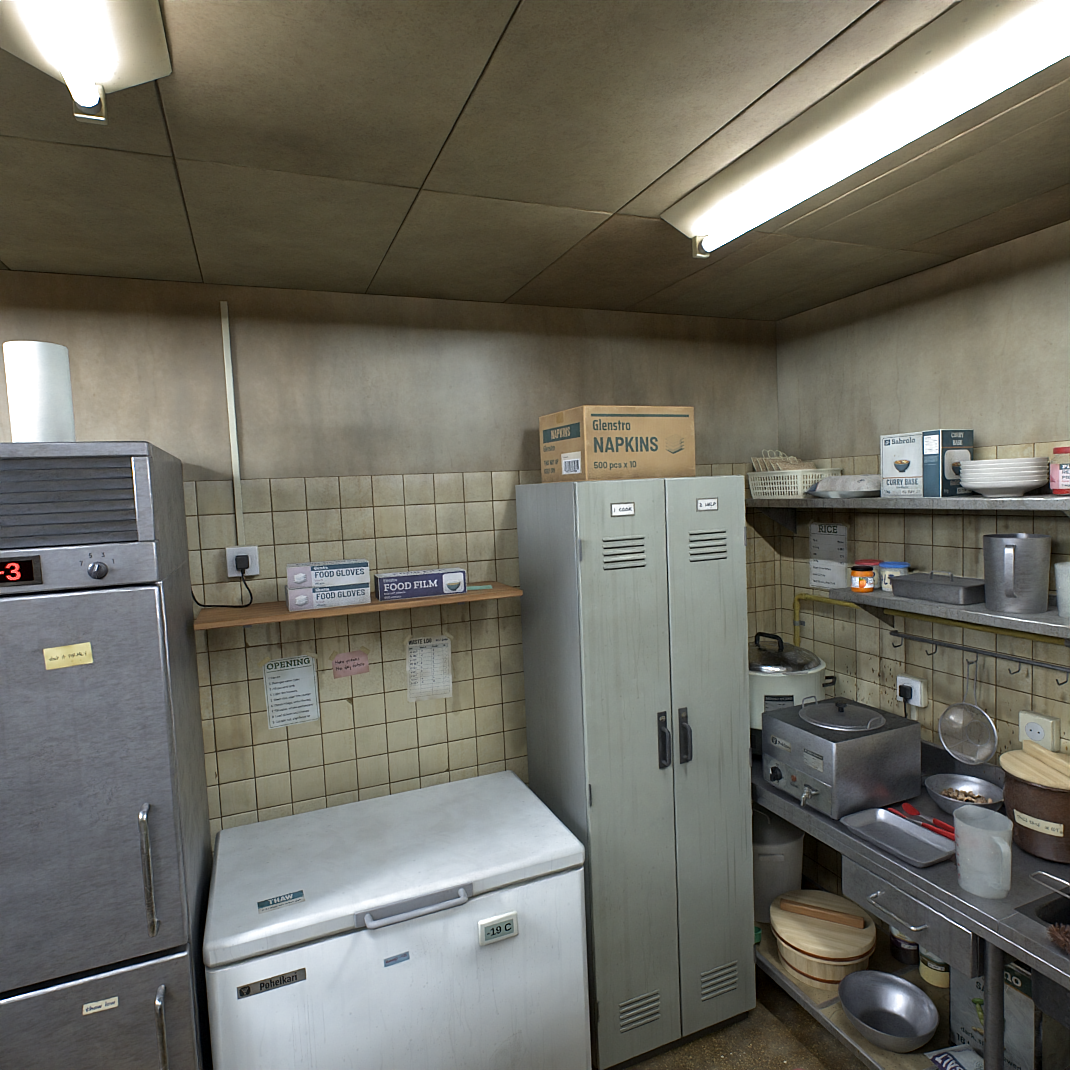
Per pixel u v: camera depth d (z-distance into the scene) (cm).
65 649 127.6
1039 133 127.6
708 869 209.8
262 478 201.5
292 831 189.0
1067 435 176.9
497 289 211.7
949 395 205.9
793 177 131.4
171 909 136.6
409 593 198.1
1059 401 178.1
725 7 89.9
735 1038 215.8
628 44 96.6
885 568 214.2
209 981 143.5
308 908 153.2
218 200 140.7
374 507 214.3
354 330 209.4
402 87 104.5
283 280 193.8
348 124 114.2
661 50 98.3
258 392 199.9
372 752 217.6
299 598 185.2
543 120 115.6
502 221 158.2
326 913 151.5
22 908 127.0
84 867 130.5
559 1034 175.3
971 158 136.6
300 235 161.3
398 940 157.9
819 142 120.9
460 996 164.4
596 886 194.9
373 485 213.8
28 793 126.5
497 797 204.5
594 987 197.4
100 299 183.9
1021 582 173.0
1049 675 184.8
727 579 207.3
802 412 261.0
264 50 94.5
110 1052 133.7
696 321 256.4
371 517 214.0
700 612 204.1
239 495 198.2
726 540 206.5
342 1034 153.9
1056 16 87.8
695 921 208.9
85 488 128.9
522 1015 171.0
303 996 150.3
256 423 200.1
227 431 197.3
